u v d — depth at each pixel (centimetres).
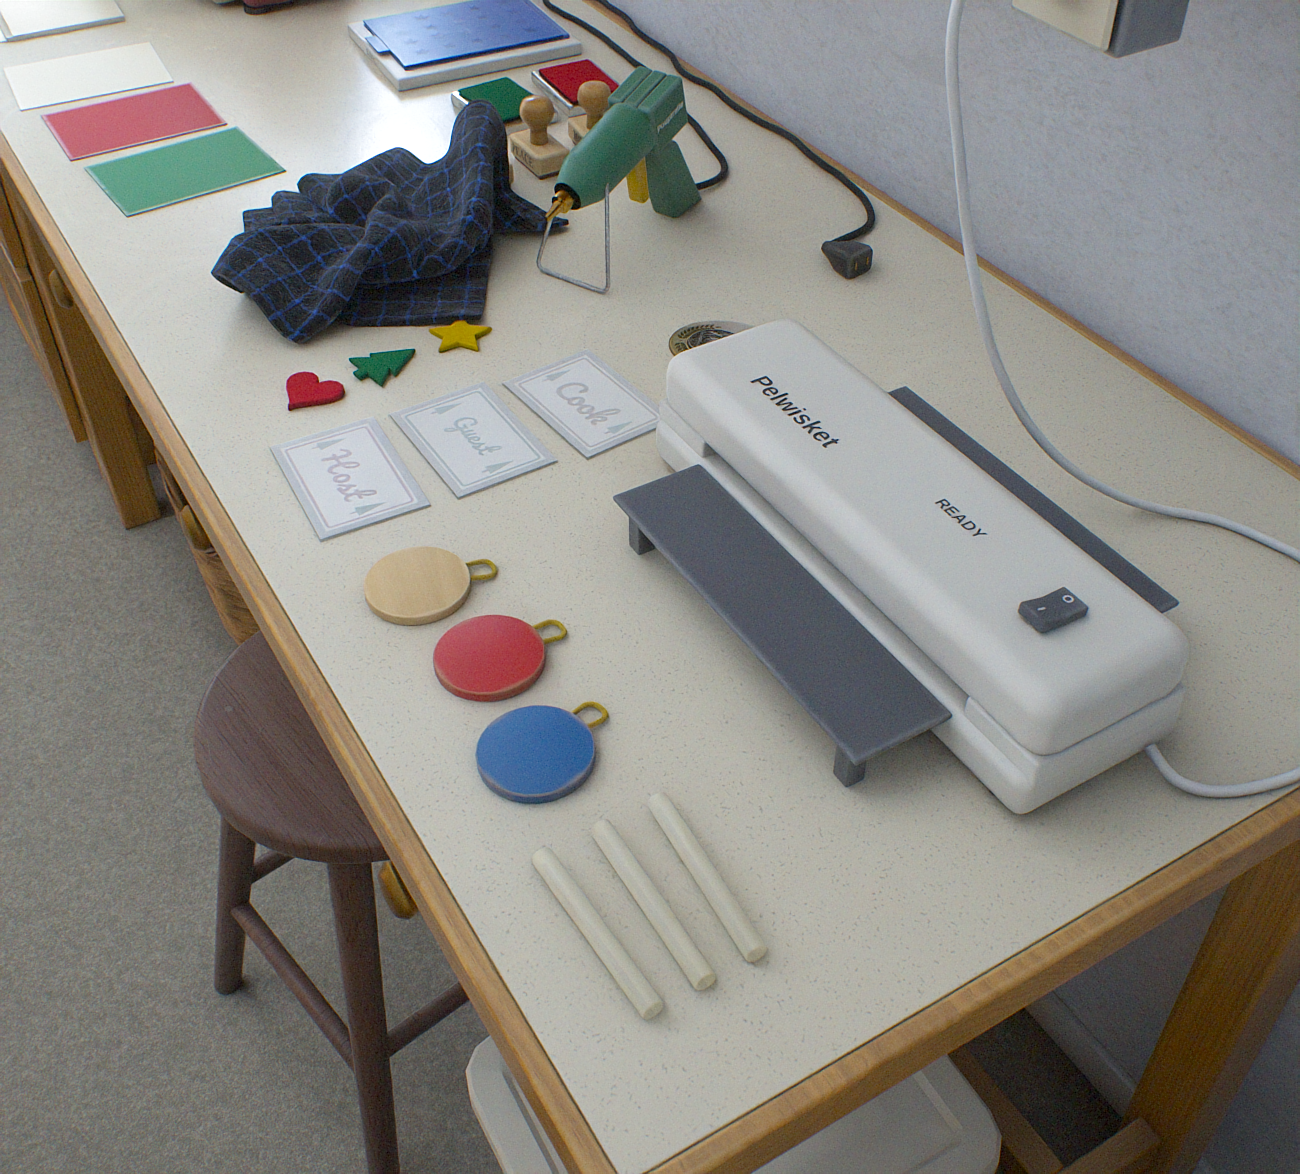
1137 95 94.1
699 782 72.5
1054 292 107.6
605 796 71.8
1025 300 106.4
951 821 70.7
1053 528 74.8
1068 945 65.4
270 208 116.0
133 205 117.0
